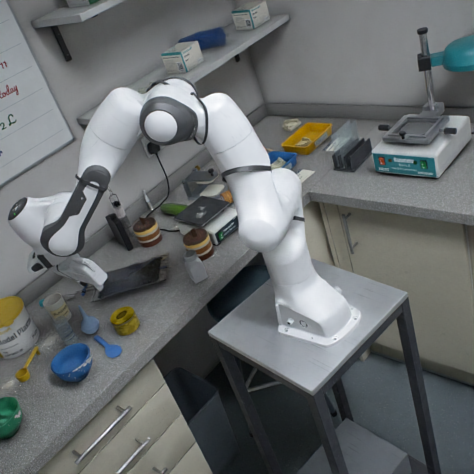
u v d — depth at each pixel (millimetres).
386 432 2237
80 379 1602
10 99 1859
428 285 2035
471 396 2255
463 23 1958
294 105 2628
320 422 1398
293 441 2329
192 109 1230
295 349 1459
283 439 2350
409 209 1837
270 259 1424
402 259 2041
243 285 2162
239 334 1566
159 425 1787
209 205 2038
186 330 2619
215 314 2094
